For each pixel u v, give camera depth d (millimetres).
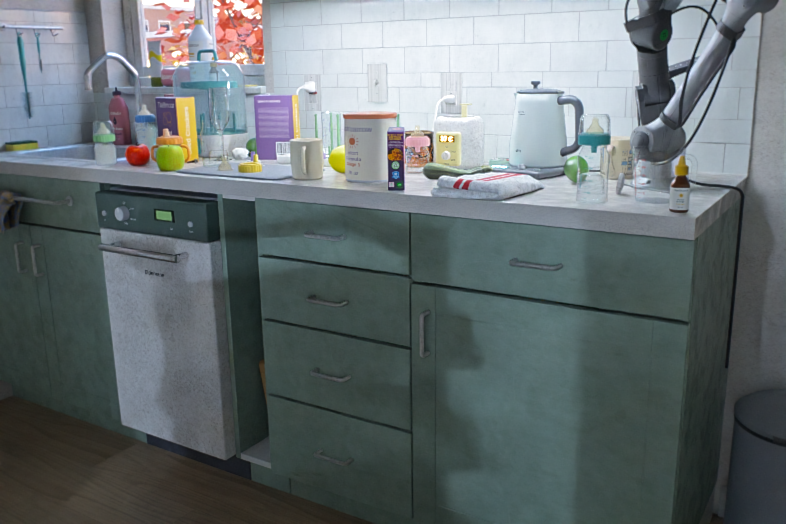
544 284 1558
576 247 1506
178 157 2095
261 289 1983
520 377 1633
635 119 1951
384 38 2288
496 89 2134
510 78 2105
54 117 2907
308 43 2438
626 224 1420
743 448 1704
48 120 2887
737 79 1806
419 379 1773
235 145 2408
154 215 2105
